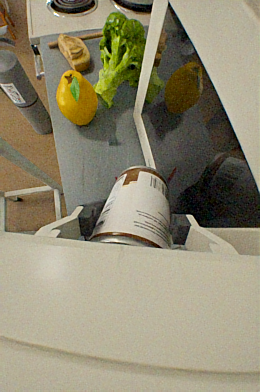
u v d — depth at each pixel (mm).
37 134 1326
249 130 87
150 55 194
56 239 64
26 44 1573
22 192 995
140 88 259
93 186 315
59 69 379
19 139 1303
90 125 347
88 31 422
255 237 96
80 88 254
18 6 1739
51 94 359
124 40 261
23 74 850
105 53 307
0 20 1655
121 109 363
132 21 242
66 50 338
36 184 1225
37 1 452
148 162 298
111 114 358
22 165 621
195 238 88
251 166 91
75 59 354
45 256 54
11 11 1707
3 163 1244
